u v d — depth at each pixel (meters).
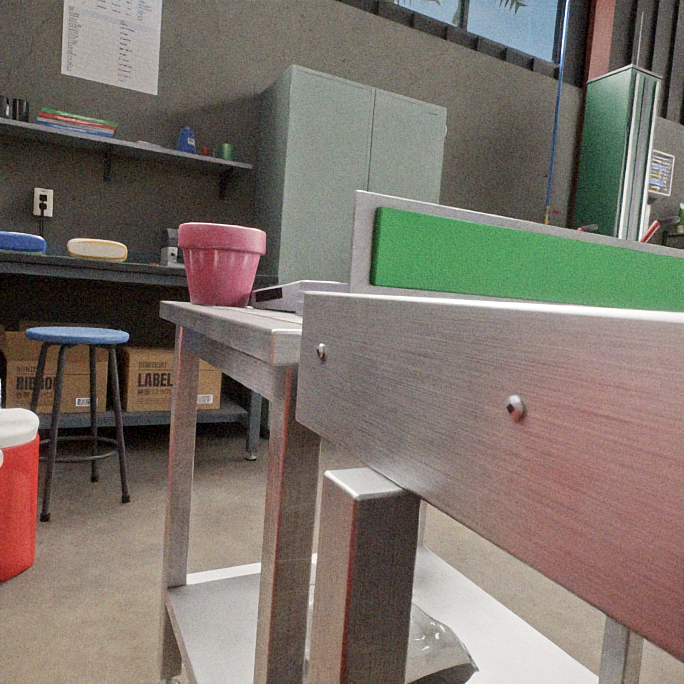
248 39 2.883
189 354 0.935
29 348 2.127
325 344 0.362
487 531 0.220
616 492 0.170
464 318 0.237
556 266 0.499
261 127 2.920
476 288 0.459
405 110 2.844
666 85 4.509
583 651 1.200
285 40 2.974
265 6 2.906
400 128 2.842
